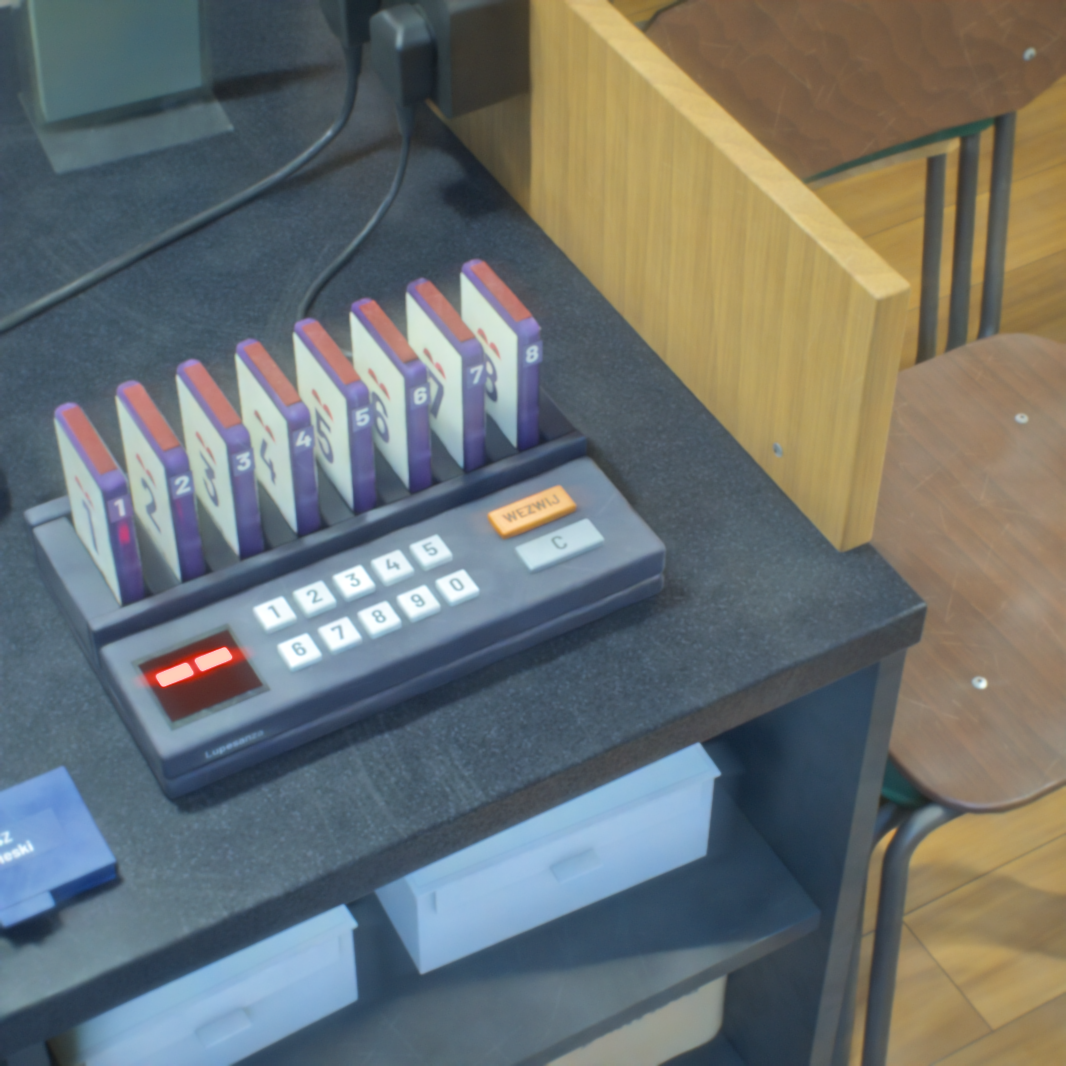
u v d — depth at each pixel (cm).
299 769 107.7
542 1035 130.0
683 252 121.0
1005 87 175.6
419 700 110.7
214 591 110.1
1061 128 299.5
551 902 134.2
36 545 112.9
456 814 106.0
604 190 126.7
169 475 105.5
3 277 132.8
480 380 111.9
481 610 109.9
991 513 175.0
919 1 167.9
